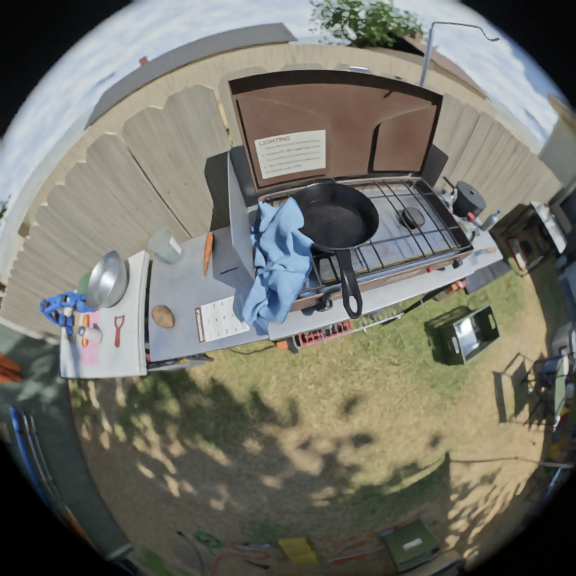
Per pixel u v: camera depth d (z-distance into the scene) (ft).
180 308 1.739
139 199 1.509
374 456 2.804
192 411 3.348
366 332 3.801
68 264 1.565
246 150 1.191
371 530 1.759
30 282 1.097
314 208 1.395
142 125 0.848
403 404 3.197
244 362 3.755
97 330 1.489
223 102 0.992
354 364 3.619
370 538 1.598
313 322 1.364
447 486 2.000
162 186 1.525
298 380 3.557
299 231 1.275
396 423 3.056
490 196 2.795
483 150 1.575
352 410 3.272
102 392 3.337
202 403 3.424
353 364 3.627
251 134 1.072
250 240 1.524
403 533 1.361
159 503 2.029
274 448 3.033
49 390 2.088
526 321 3.357
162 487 2.348
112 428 2.896
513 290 3.784
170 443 2.977
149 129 0.920
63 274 1.633
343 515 2.147
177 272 1.903
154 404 3.352
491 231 4.803
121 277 1.564
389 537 1.414
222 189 1.874
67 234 1.207
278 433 3.170
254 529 1.995
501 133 1.103
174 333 1.643
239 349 3.861
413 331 3.773
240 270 1.855
